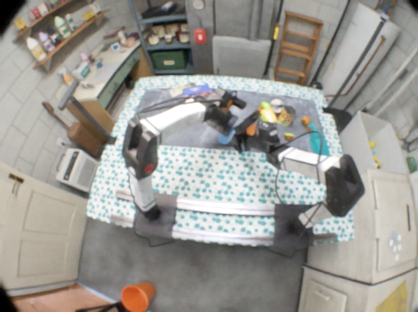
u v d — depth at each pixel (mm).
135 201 526
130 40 1380
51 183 1118
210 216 702
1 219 476
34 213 804
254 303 1158
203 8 917
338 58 1266
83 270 1226
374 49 867
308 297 928
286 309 1102
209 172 790
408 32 554
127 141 350
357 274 602
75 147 1428
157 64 1740
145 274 1278
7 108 560
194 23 1044
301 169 406
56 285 870
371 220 634
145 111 344
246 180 770
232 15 938
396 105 944
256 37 1040
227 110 616
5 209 526
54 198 1036
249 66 1291
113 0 1124
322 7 1025
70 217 1237
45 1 479
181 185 764
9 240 504
